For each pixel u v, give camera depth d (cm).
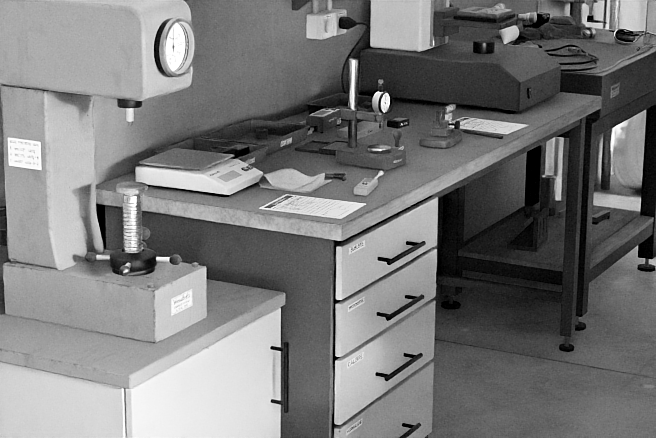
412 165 433.1
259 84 478.9
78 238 357.2
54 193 348.8
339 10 507.6
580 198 536.2
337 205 391.5
